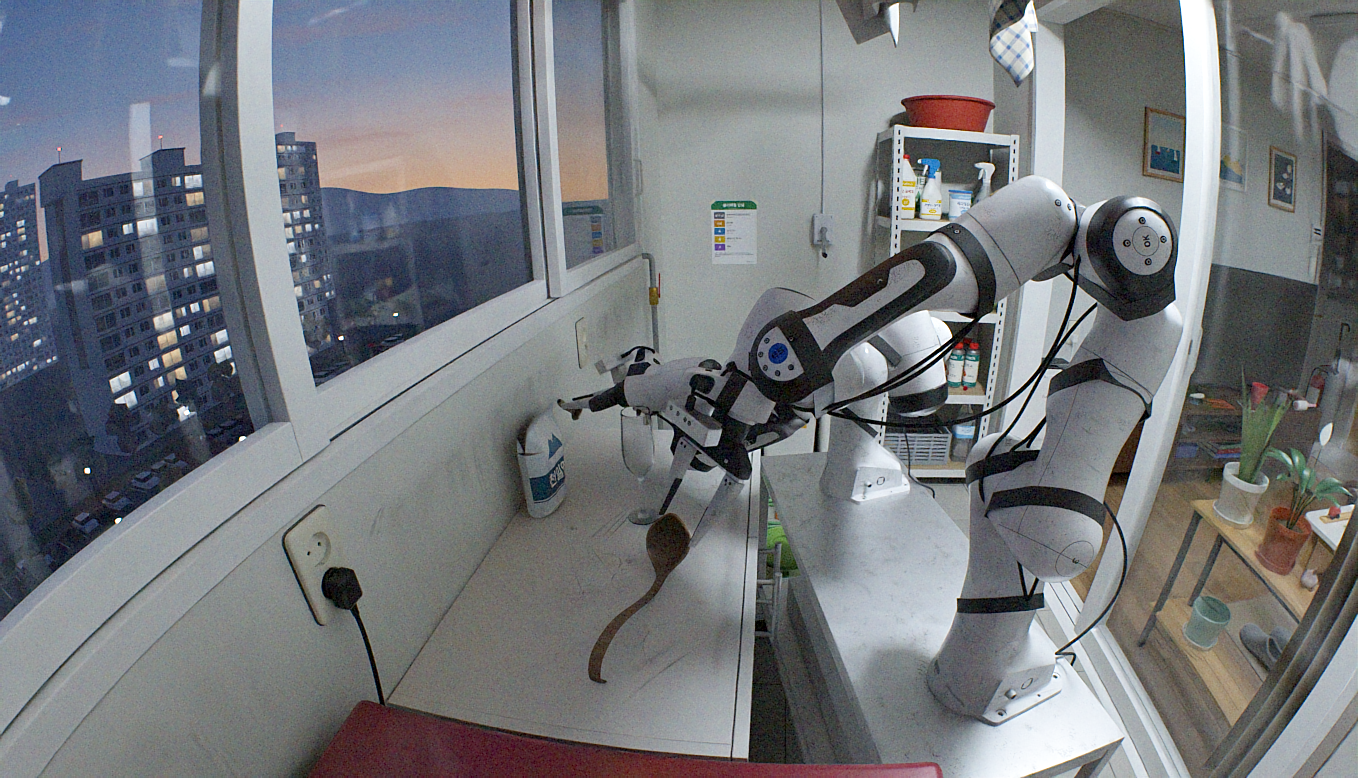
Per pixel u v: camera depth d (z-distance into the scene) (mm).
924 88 2185
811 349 587
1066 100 2094
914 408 864
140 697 275
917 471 2500
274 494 470
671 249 2600
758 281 2611
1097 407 537
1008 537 583
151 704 284
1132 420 530
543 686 664
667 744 584
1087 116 2103
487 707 626
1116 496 2312
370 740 441
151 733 274
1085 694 689
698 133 2385
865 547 1106
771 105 2302
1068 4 1397
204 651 358
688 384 739
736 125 2353
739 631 759
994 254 551
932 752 648
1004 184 2151
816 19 2129
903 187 2129
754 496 1108
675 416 737
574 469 1228
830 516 1220
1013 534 572
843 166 2367
